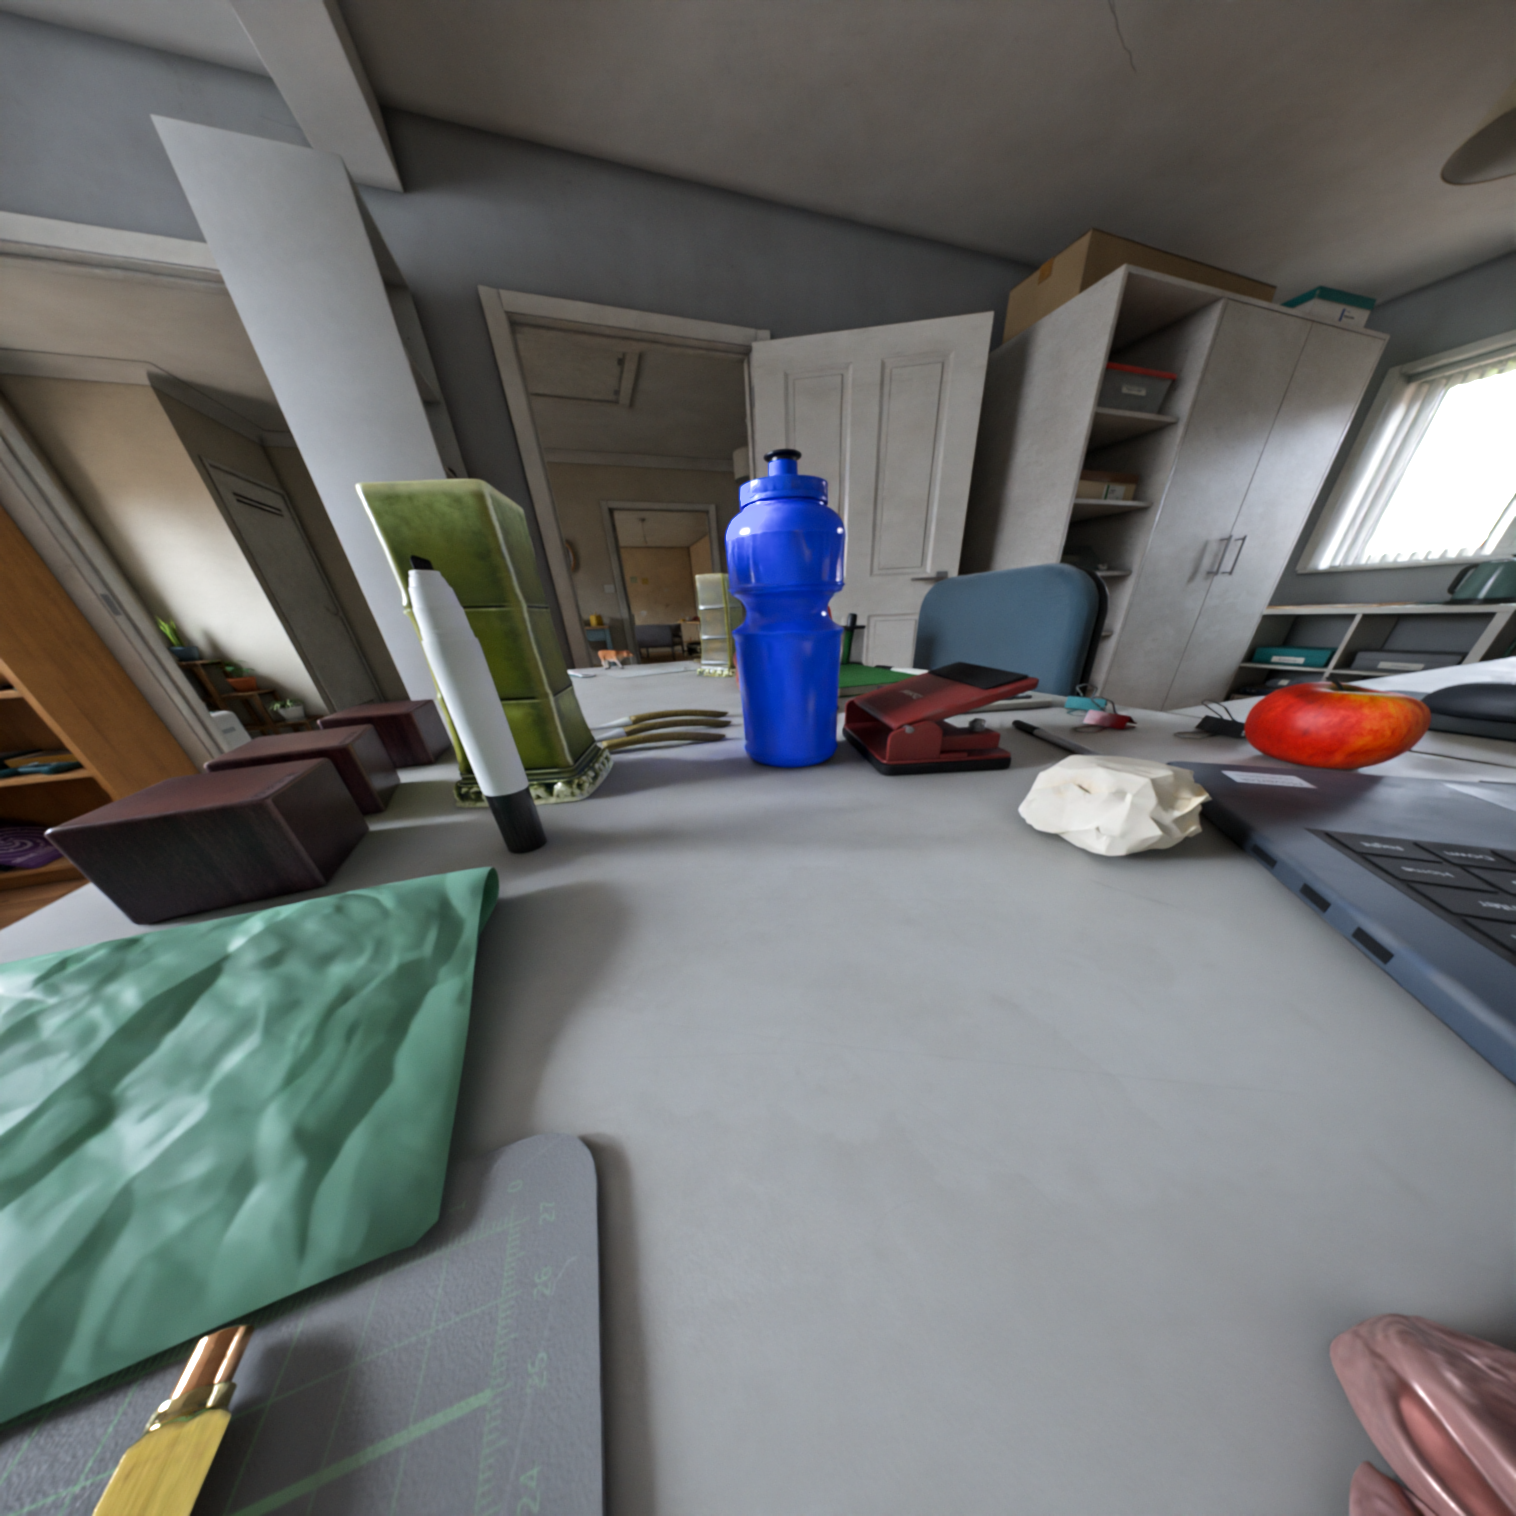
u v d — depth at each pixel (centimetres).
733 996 13.0
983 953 14.2
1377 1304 6.9
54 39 92.9
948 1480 5.7
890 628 186.4
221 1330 6.6
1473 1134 9.0
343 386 100.2
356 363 99.4
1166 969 13.3
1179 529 170.8
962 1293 7.2
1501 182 143.0
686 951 14.8
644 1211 8.4
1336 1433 5.9
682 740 38.5
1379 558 225.0
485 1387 6.4
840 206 141.6
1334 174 137.8
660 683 74.9
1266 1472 5.7
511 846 21.3
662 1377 6.6
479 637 23.7
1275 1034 11.2
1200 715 41.1
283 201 87.4
